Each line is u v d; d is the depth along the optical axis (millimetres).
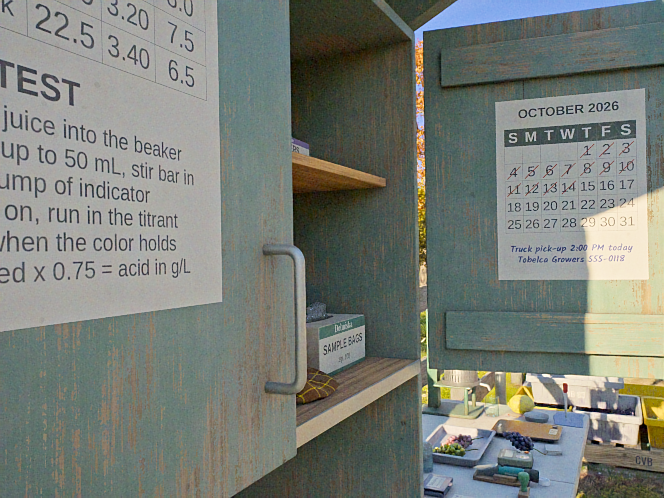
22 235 301
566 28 880
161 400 389
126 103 366
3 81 294
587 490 3275
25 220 303
